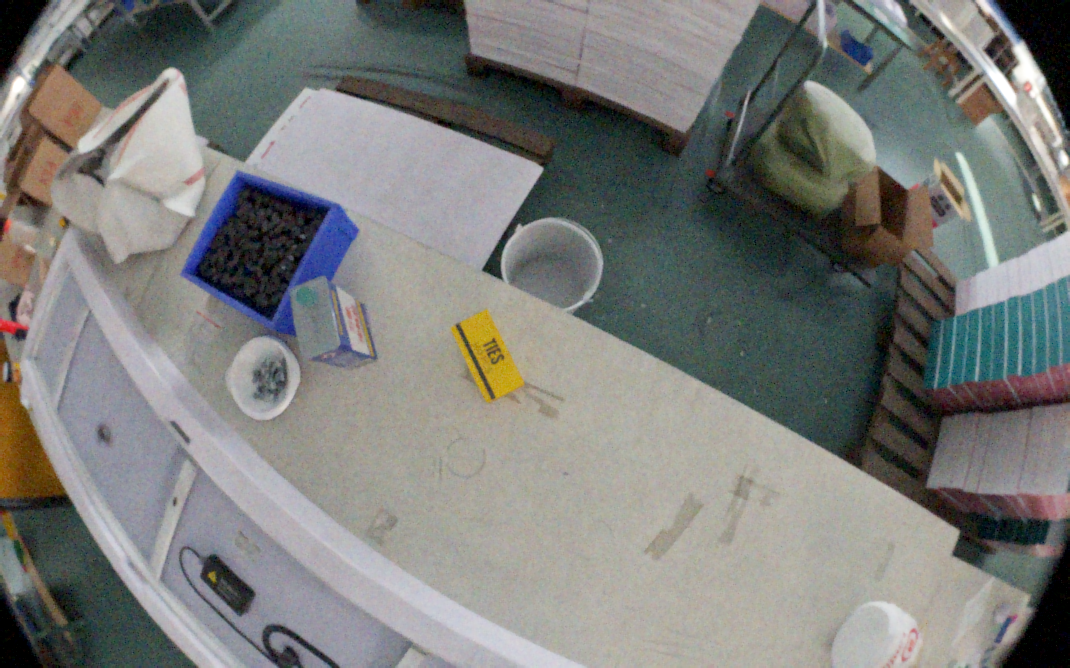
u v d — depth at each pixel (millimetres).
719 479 651
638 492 649
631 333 1432
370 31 1734
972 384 962
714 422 670
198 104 1679
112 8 2186
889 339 1333
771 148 1196
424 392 678
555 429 669
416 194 1219
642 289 1462
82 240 694
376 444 661
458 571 622
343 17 1772
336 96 1306
